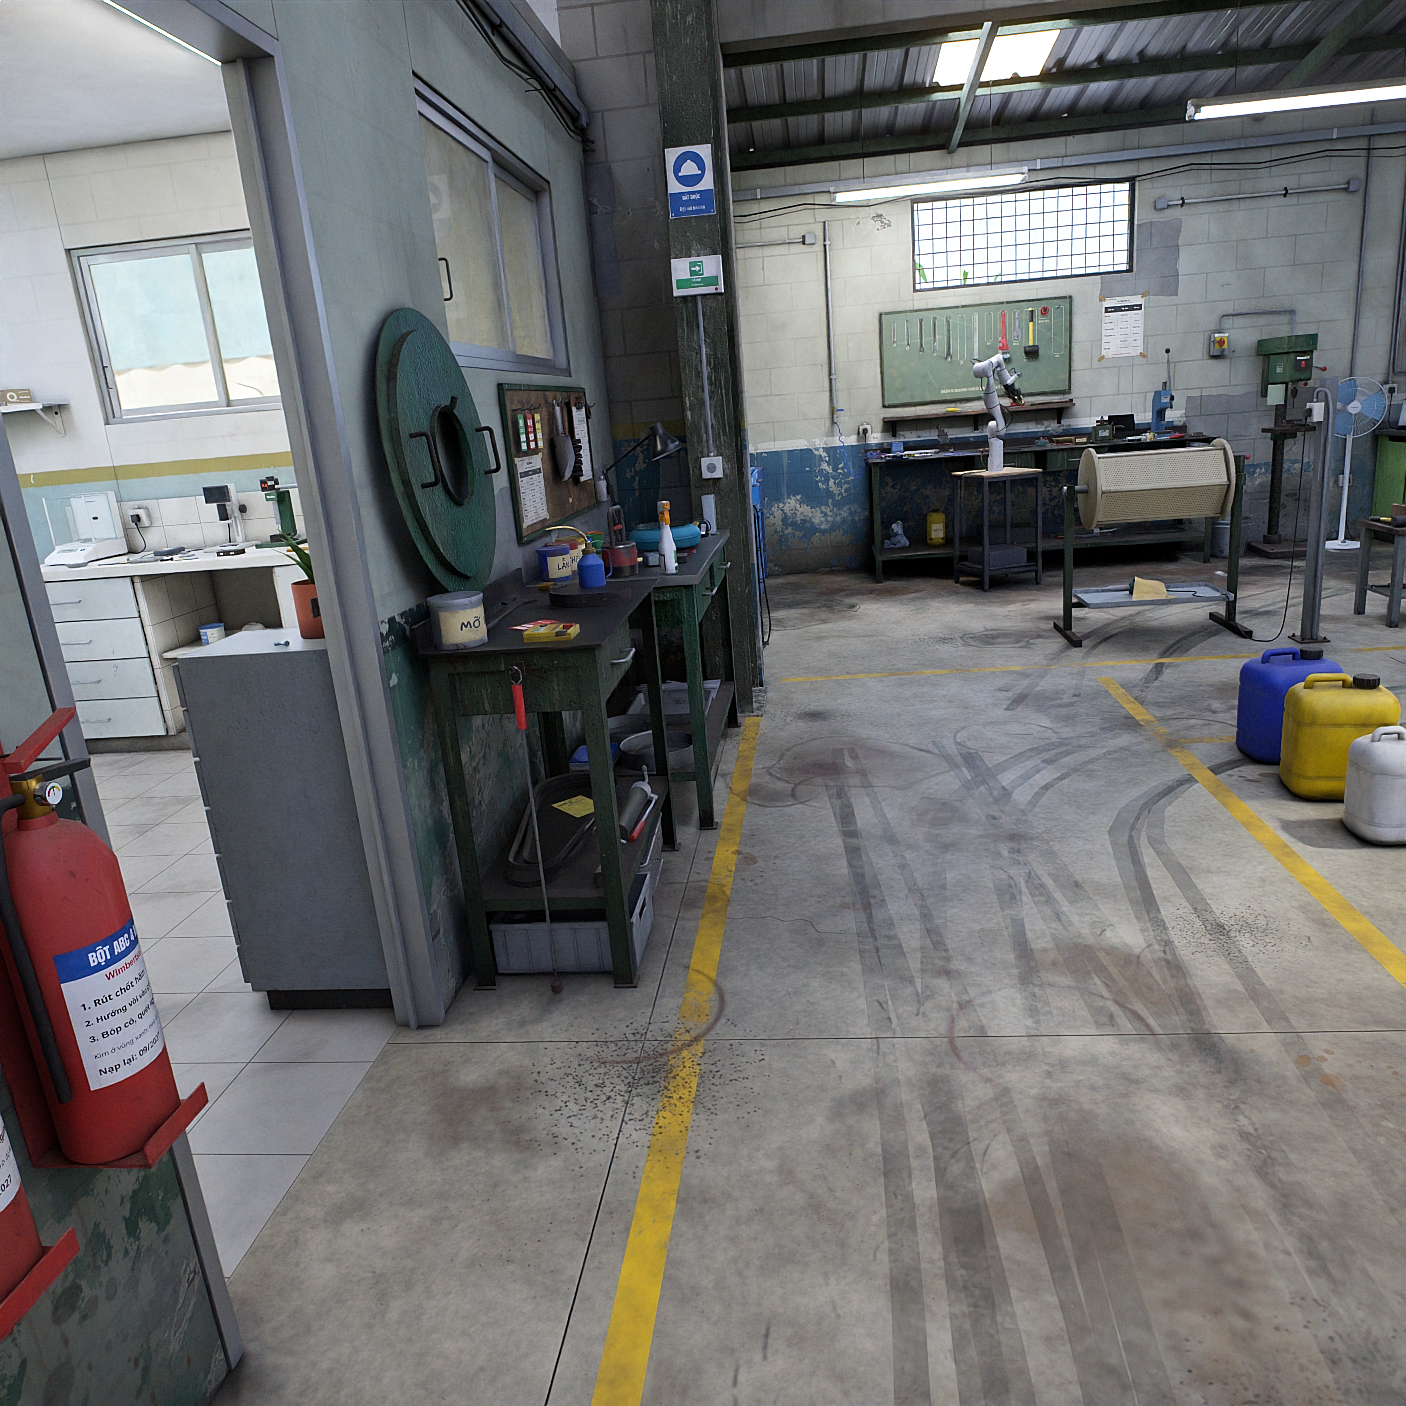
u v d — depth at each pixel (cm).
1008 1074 209.4
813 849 322.3
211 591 517.7
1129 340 768.6
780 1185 184.7
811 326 788.1
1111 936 257.8
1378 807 289.0
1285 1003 224.8
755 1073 216.4
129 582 463.4
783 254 775.9
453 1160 197.9
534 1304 163.9
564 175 412.1
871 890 292.4
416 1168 196.6
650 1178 189.0
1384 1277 155.8
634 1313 160.7
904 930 269.1
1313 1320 149.8
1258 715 357.3
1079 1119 194.9
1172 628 561.5
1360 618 549.4
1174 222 744.0
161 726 481.9
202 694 232.8
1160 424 754.7
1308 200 731.7
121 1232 134.7
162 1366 141.2
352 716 223.5
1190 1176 178.7
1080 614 613.1
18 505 123.0
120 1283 134.0
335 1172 197.3
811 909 284.3
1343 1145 182.7
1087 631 570.5
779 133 733.7
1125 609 616.4
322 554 214.0
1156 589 553.3
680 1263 169.5
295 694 230.5
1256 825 312.9
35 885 110.2
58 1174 124.5
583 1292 165.4
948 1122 197.1
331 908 245.0
